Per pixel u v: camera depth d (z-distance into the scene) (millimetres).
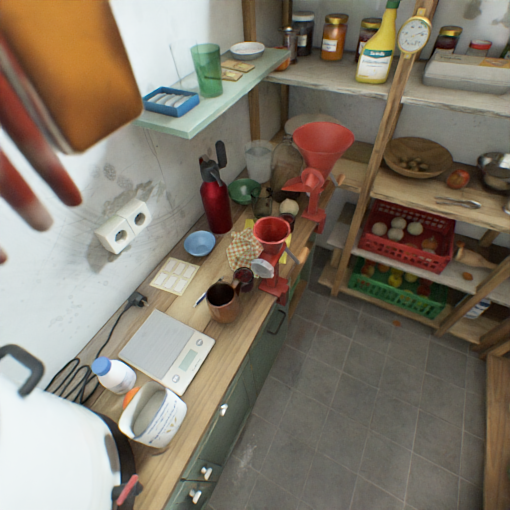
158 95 702
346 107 1368
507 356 1597
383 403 1475
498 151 1207
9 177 318
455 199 1131
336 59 1113
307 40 1117
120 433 654
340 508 1230
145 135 775
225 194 954
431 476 1284
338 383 1545
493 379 1434
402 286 1788
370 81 972
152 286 945
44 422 418
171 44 752
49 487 381
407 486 1267
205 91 756
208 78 811
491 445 1266
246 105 1184
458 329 1604
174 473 631
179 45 776
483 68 858
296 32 1041
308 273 1780
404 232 1569
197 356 775
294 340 1705
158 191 891
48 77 316
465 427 1395
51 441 412
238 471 1324
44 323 693
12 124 310
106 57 364
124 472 582
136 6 635
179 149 913
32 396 439
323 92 1368
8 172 316
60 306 717
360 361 1613
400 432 1393
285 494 1266
